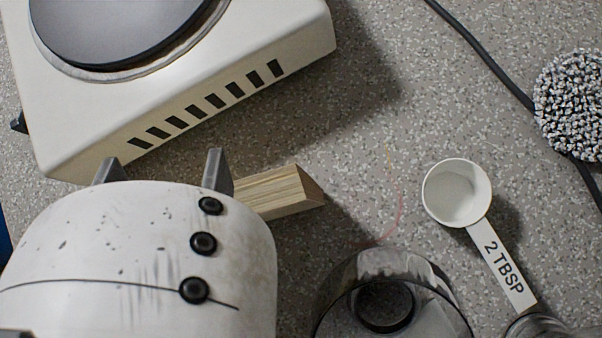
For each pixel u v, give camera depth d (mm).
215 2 293
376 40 351
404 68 343
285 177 238
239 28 290
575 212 300
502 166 316
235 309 84
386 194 330
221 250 92
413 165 329
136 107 297
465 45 336
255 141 358
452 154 325
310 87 356
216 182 120
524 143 315
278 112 358
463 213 315
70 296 77
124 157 343
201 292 82
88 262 82
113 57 293
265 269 99
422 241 319
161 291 79
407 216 324
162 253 86
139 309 76
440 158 326
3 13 341
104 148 311
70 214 94
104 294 77
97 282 79
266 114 360
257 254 98
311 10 282
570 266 294
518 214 308
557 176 306
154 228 90
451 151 325
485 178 285
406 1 351
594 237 294
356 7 359
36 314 74
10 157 407
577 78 295
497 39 331
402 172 330
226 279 88
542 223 303
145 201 95
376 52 349
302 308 329
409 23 348
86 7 306
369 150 338
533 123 316
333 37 319
